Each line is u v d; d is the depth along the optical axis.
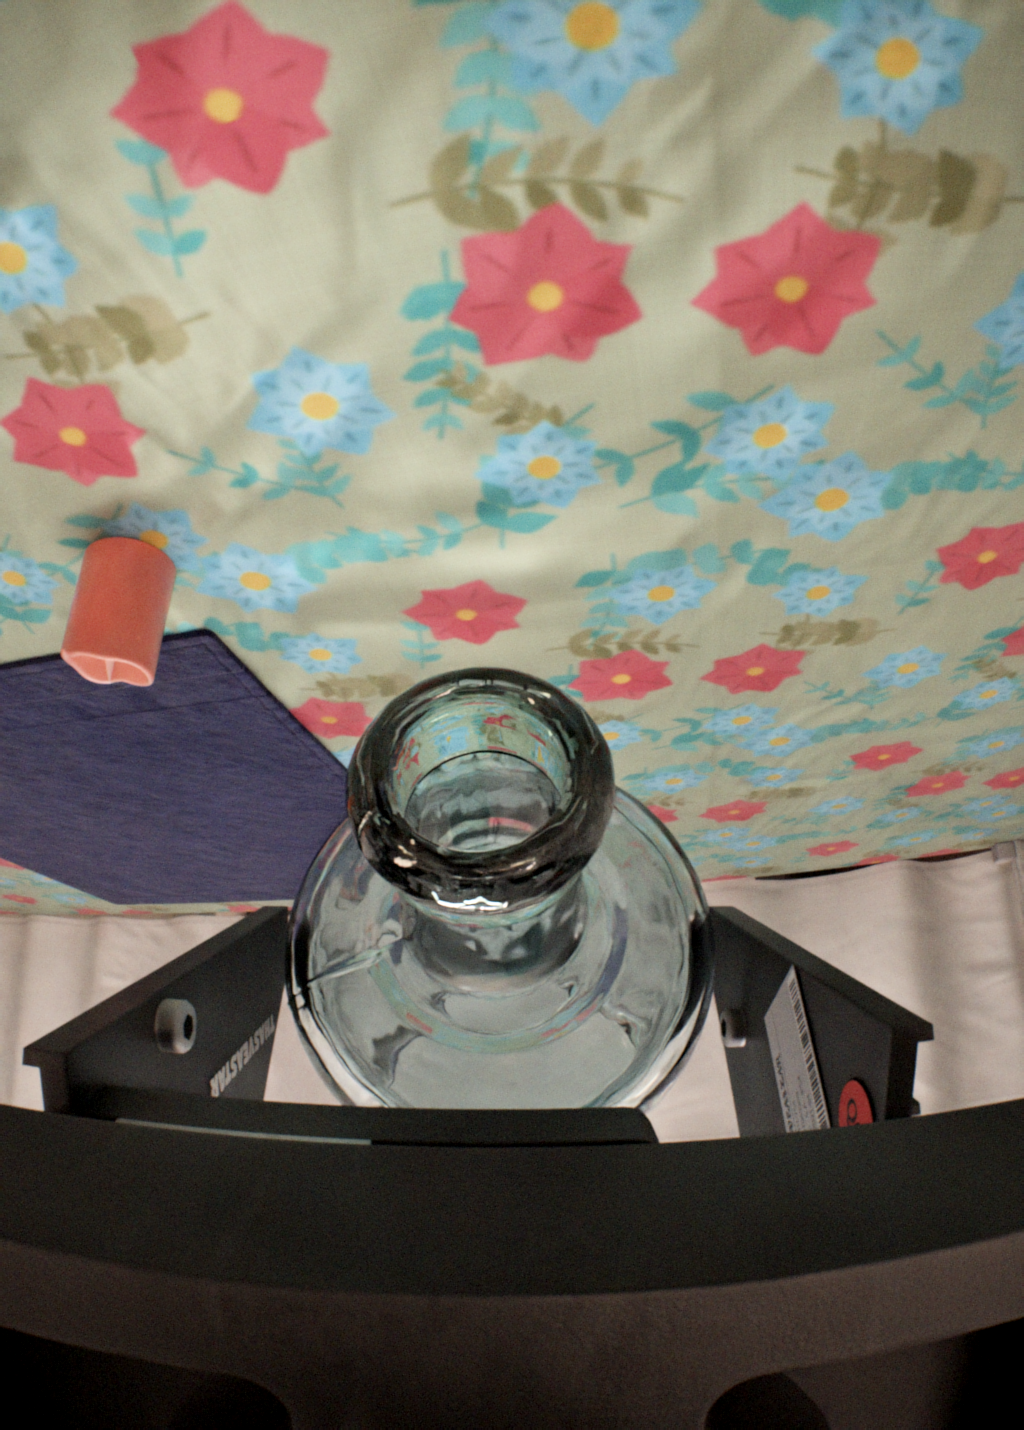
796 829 0.637
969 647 0.371
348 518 0.281
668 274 0.192
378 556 0.303
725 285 0.195
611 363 0.221
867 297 0.195
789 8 0.125
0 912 0.935
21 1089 0.843
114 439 0.237
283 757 0.467
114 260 0.178
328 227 0.177
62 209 0.161
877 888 0.755
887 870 0.753
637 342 0.213
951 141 0.148
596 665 0.384
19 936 0.952
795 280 0.192
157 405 0.226
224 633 0.348
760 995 0.111
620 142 0.158
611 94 0.147
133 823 0.578
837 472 0.261
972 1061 0.684
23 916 1.188
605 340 0.213
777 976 0.104
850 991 0.084
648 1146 0.054
